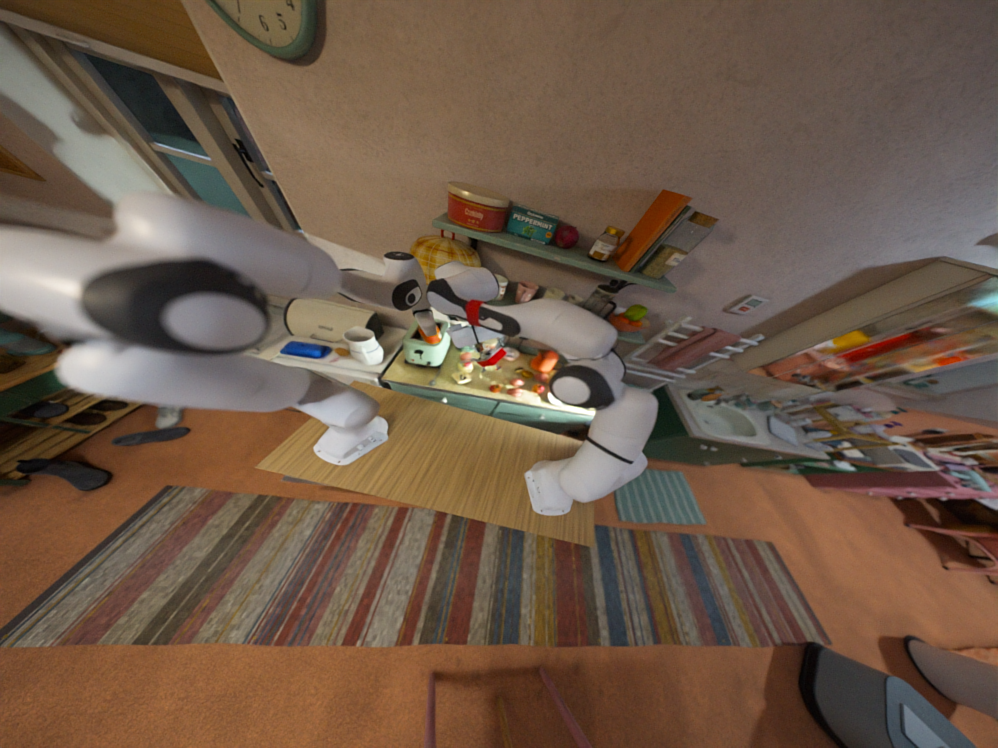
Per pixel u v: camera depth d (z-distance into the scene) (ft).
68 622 2.747
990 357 3.356
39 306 0.515
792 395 4.825
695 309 3.086
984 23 1.218
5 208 2.721
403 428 2.596
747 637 4.253
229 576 3.279
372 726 2.766
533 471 2.490
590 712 3.232
